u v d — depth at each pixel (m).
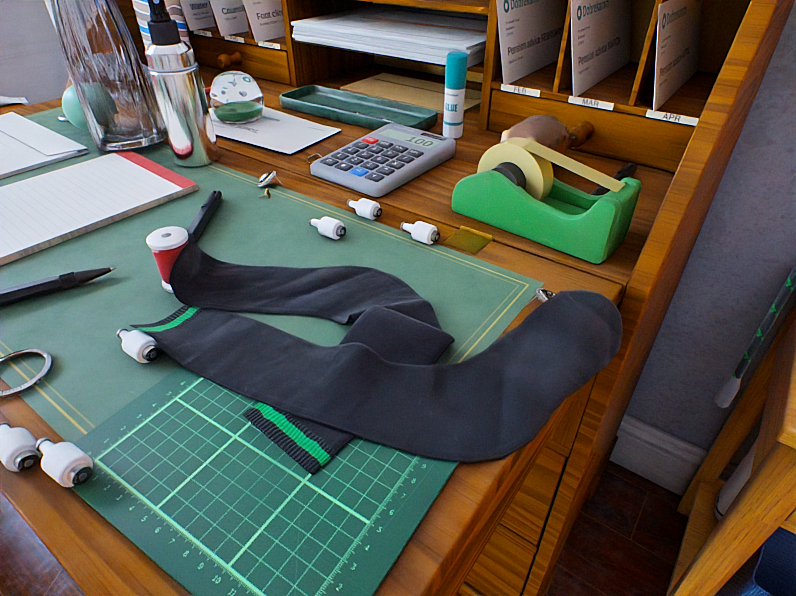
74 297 0.380
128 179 0.529
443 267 0.410
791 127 0.657
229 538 0.231
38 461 0.262
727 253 0.780
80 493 0.249
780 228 0.721
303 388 0.296
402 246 0.435
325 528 0.235
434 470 0.259
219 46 0.884
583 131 0.559
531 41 0.640
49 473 0.246
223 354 0.324
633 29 0.681
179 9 0.796
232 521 0.238
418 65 0.901
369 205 0.463
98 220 0.460
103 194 0.502
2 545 0.974
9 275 0.403
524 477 0.329
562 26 0.704
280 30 0.838
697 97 0.568
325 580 0.217
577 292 0.370
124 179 0.529
